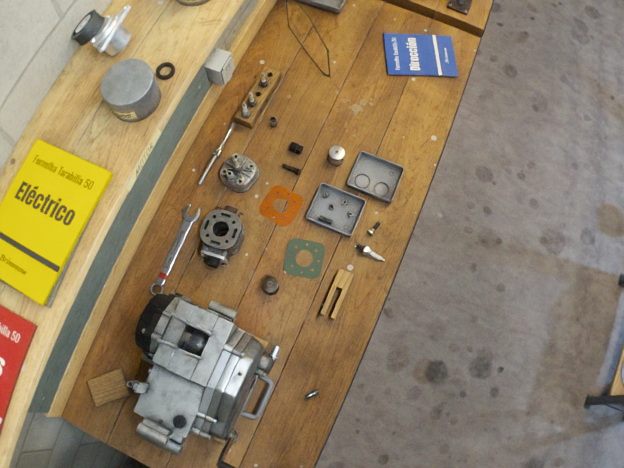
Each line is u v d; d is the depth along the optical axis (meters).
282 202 1.424
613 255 2.291
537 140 2.451
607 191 2.381
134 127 0.778
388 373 2.154
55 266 0.702
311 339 1.325
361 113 1.498
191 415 1.006
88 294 1.181
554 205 2.358
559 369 2.148
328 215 1.409
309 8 1.605
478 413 2.103
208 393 1.000
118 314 1.339
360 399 2.125
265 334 1.328
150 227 1.404
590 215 2.346
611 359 2.154
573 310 2.221
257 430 1.262
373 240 1.396
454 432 2.083
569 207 2.356
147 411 1.007
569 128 2.474
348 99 1.511
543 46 2.615
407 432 2.086
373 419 2.102
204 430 1.013
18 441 1.092
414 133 1.482
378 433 2.086
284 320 1.338
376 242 1.394
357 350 1.318
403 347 2.184
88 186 0.734
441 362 2.165
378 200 1.426
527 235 2.317
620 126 2.487
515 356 2.168
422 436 2.080
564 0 2.727
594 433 2.060
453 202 2.359
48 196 0.731
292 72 1.536
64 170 0.742
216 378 1.001
